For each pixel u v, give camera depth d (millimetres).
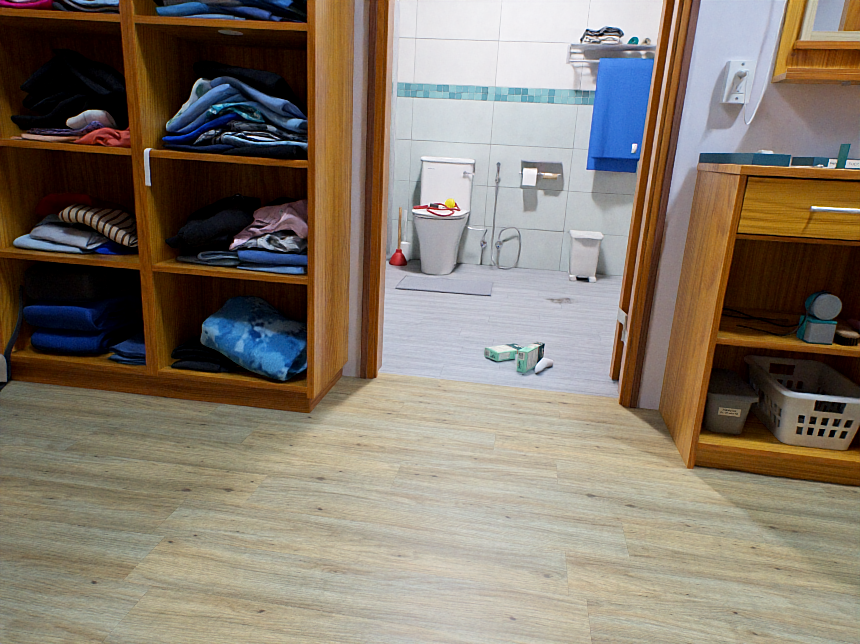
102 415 2012
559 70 4583
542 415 2197
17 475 1649
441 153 4856
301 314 2417
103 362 2179
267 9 1864
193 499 1578
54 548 1374
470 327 3234
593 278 4563
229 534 1447
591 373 2651
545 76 4607
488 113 4731
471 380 2490
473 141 4797
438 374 2536
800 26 1928
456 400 2284
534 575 1366
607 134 4452
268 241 2071
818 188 1641
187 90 2154
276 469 1739
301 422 2035
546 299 3955
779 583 1395
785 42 1944
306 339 2121
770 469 1871
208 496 1594
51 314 2160
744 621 1274
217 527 1471
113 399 2134
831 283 2105
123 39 1866
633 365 2276
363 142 2228
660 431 2125
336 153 2064
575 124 4658
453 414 2162
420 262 4979
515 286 4287
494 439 1992
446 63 4689
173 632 1161
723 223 1754
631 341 2266
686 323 2034
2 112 2111
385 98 2190
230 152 1912
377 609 1241
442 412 2173
